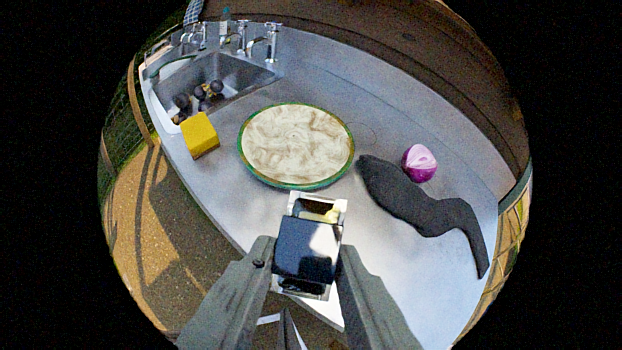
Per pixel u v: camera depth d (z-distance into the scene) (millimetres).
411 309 205
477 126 344
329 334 824
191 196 1156
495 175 341
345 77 506
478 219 313
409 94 417
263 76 518
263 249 83
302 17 445
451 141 409
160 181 1159
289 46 539
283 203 275
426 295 218
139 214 965
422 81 390
